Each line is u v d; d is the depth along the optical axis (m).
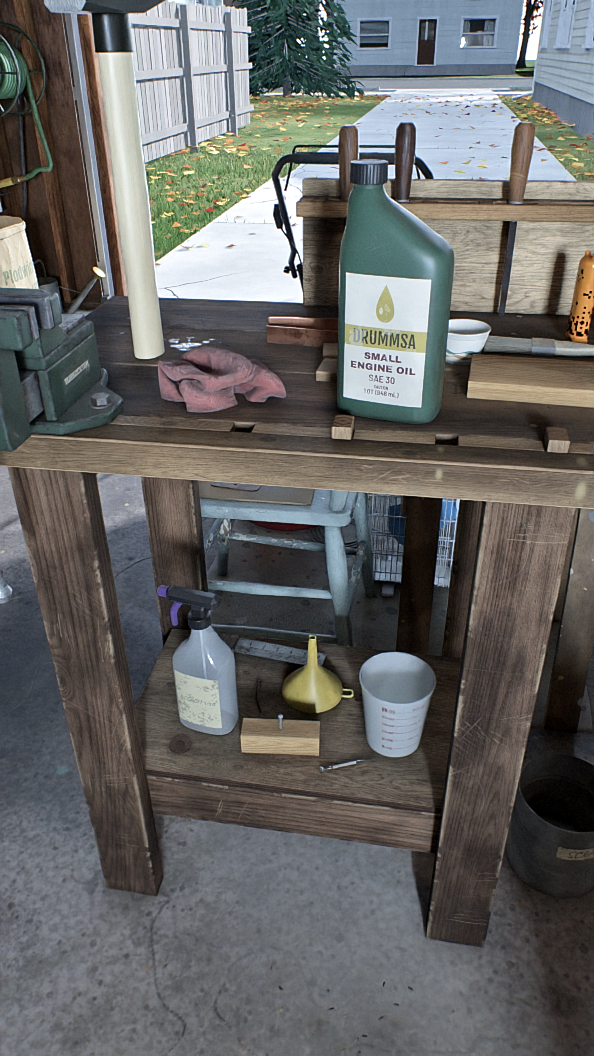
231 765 1.163
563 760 1.304
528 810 1.212
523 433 0.745
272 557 2.105
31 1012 1.114
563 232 1.015
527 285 1.058
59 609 0.962
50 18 3.360
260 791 1.138
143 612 1.906
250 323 1.055
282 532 2.213
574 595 1.450
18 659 1.763
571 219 0.958
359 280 0.708
